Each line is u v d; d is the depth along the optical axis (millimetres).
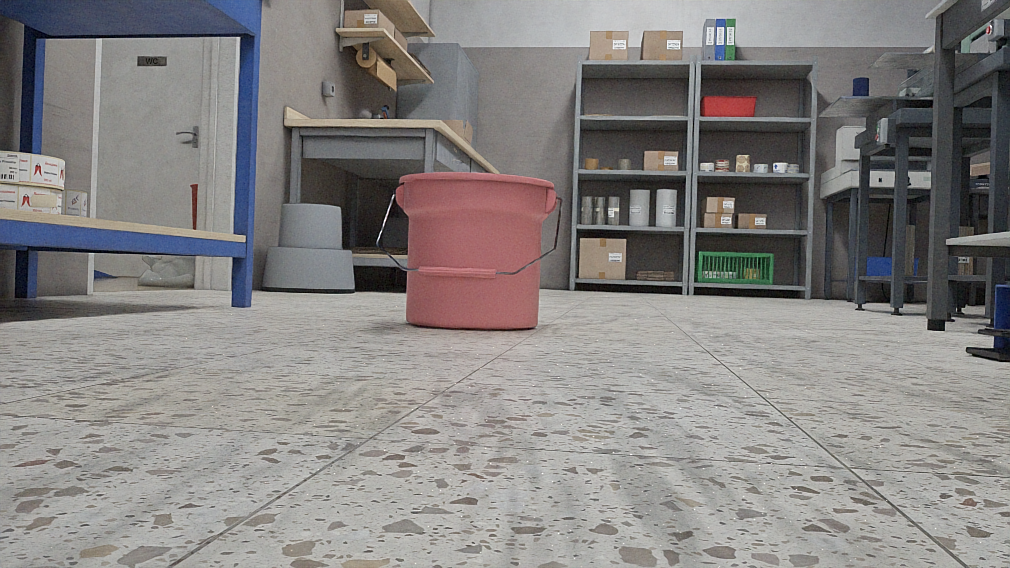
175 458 470
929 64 2746
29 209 1588
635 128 6780
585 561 323
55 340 1130
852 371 1079
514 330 1661
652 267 6847
